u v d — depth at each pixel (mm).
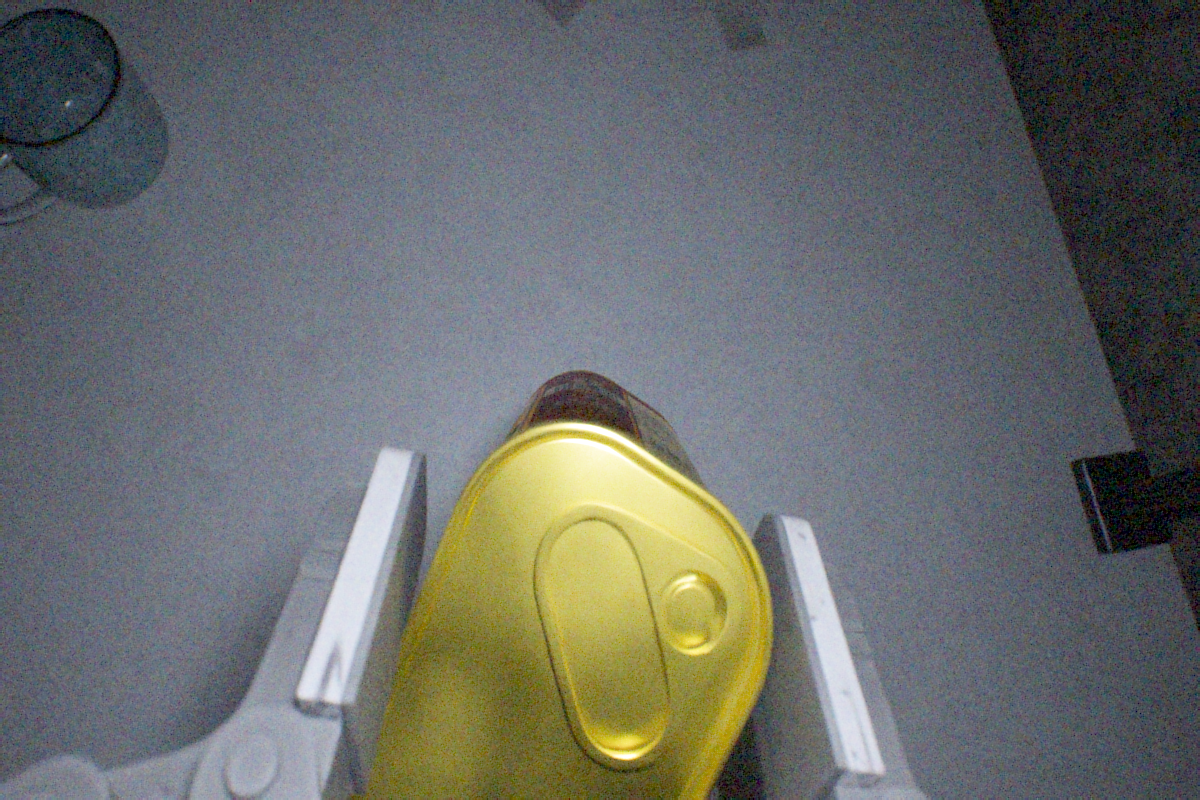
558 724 100
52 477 370
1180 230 642
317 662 70
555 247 456
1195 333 636
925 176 519
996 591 428
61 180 383
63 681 342
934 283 491
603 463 94
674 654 96
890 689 400
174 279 412
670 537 94
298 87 464
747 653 98
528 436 91
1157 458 681
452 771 101
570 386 140
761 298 467
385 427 404
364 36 484
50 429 377
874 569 421
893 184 513
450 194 456
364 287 428
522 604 97
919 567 425
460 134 471
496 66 493
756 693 95
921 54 557
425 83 480
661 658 98
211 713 347
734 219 483
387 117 467
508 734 100
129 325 400
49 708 338
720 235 477
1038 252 513
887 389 460
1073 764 402
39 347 389
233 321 409
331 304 421
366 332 419
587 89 498
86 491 370
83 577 358
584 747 98
